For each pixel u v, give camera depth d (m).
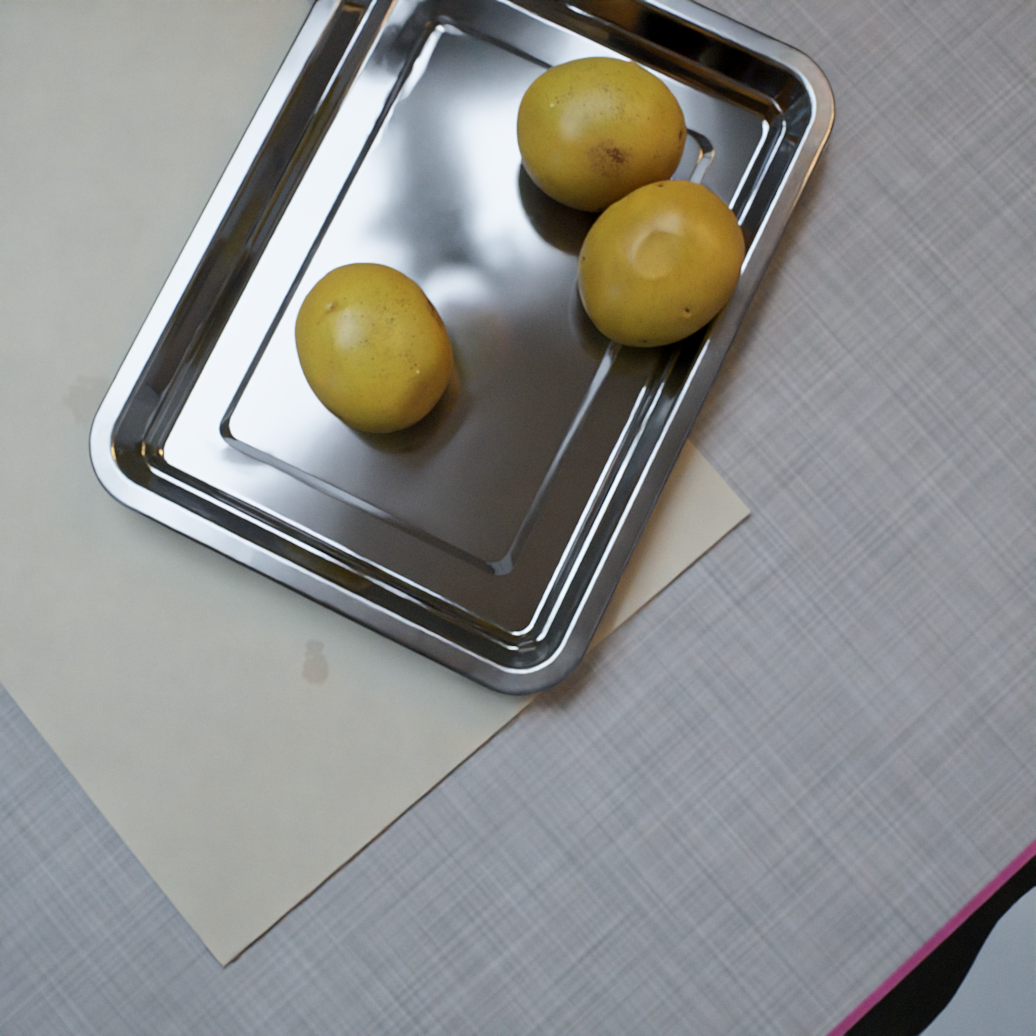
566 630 0.474
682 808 0.497
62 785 0.499
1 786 0.499
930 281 0.523
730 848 0.495
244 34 0.532
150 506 0.479
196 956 0.491
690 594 0.507
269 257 0.519
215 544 0.477
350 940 0.491
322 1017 0.488
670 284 0.450
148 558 0.505
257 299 0.517
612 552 0.477
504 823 0.497
